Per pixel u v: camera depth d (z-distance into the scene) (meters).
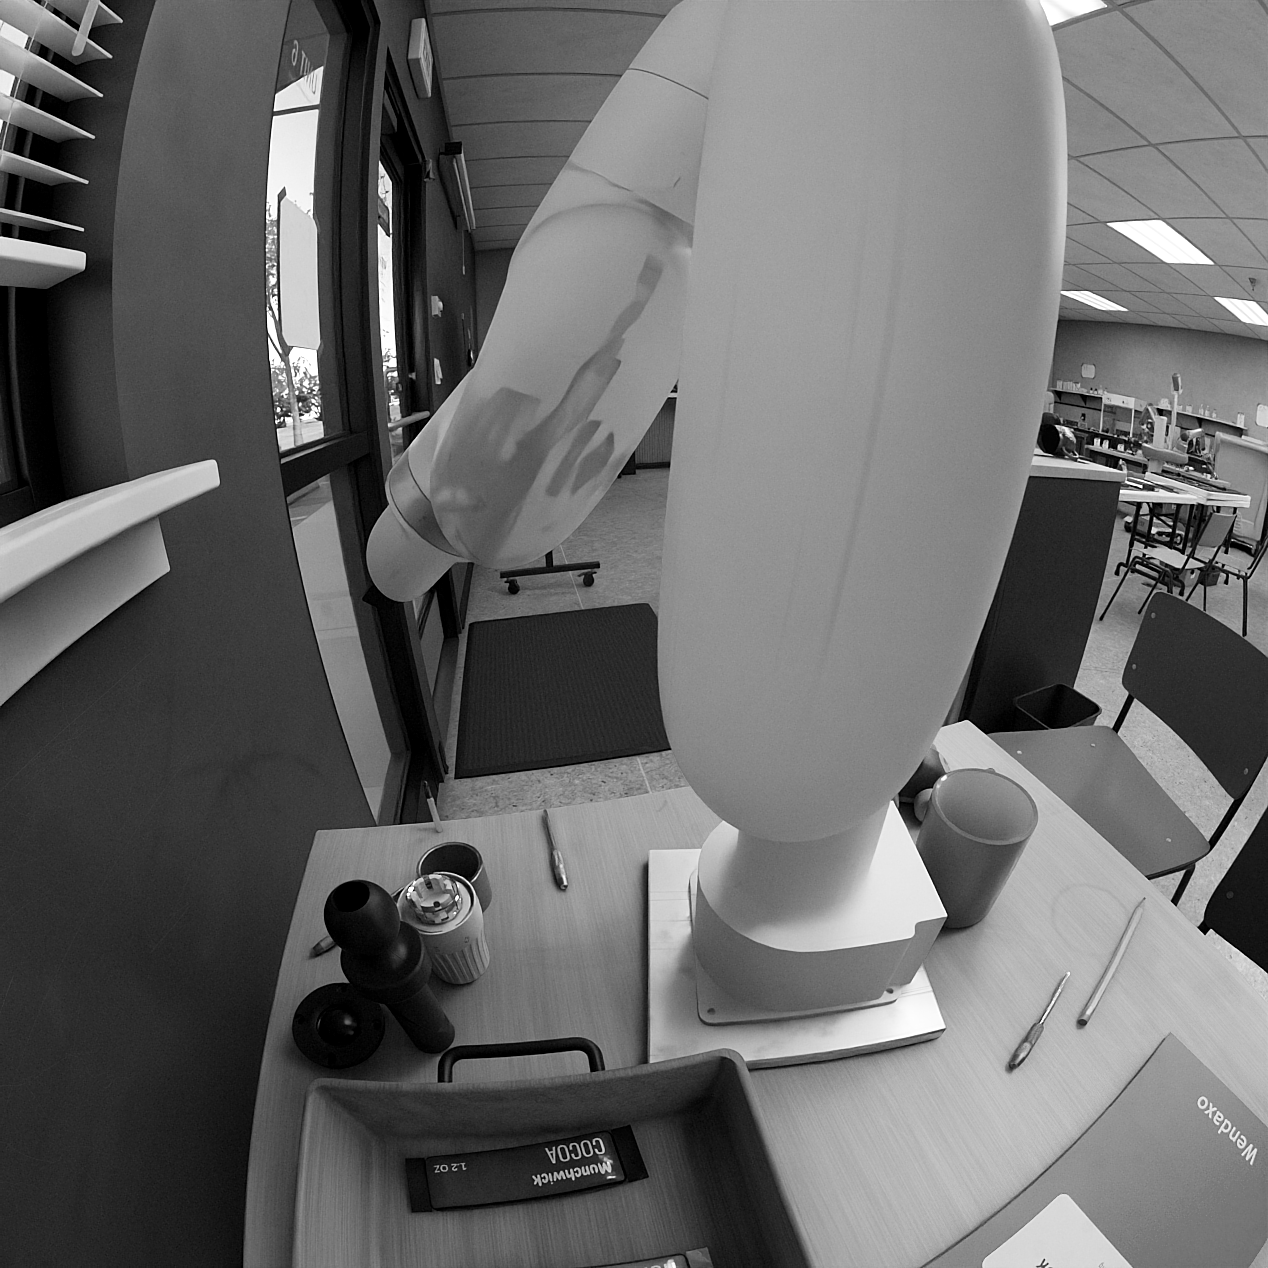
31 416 0.241
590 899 0.395
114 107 0.178
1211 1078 0.145
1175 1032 0.196
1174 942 0.262
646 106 0.160
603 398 0.201
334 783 0.728
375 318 1.155
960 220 0.071
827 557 0.104
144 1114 0.163
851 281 0.082
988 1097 0.212
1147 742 1.542
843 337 0.087
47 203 0.186
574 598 2.977
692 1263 0.145
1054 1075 0.210
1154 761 1.440
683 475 0.121
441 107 2.007
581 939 0.360
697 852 0.422
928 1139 0.198
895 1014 0.273
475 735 1.834
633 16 1.446
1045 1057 0.224
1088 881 0.346
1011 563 1.274
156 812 0.311
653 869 0.407
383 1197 0.168
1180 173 1.531
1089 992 0.256
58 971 0.156
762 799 0.138
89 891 0.211
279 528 0.634
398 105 1.179
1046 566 1.315
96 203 0.214
